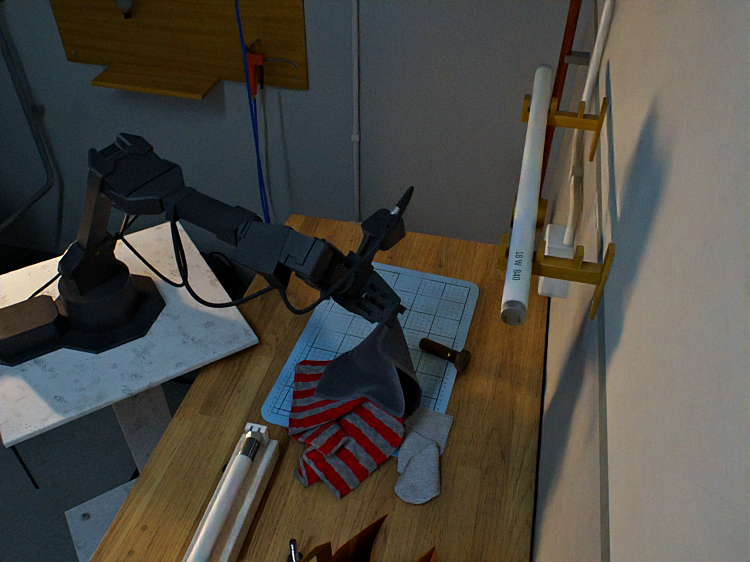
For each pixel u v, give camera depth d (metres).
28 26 1.977
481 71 1.739
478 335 1.260
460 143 1.890
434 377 1.177
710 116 0.436
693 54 0.509
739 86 0.387
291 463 1.045
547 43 1.653
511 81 1.738
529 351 1.231
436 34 1.704
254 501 0.962
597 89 1.136
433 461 1.030
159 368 1.144
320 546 0.630
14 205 2.499
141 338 1.197
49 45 2.002
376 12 1.704
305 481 1.007
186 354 1.170
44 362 1.151
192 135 2.093
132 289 1.210
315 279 0.820
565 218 1.320
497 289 1.359
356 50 1.765
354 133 1.929
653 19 0.708
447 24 1.681
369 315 0.881
